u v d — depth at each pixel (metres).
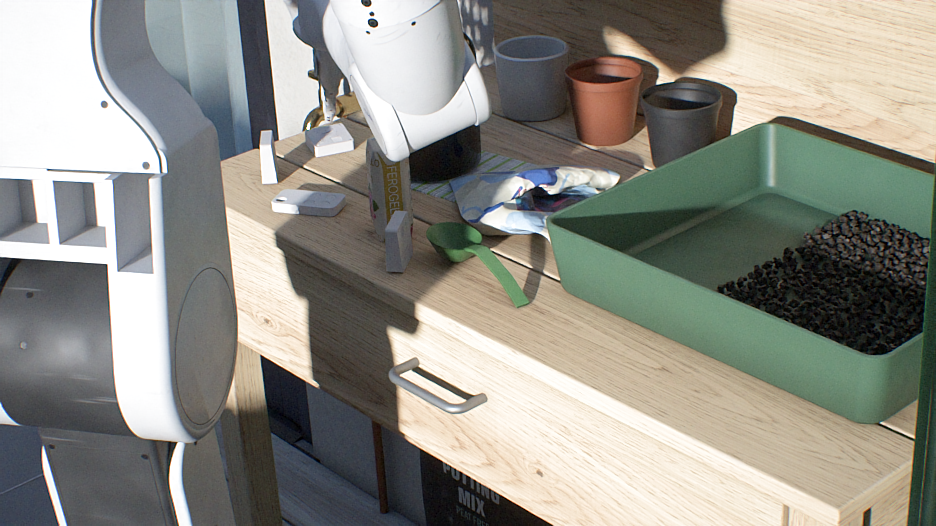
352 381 1.830
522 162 1.955
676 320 1.550
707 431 1.435
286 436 3.094
